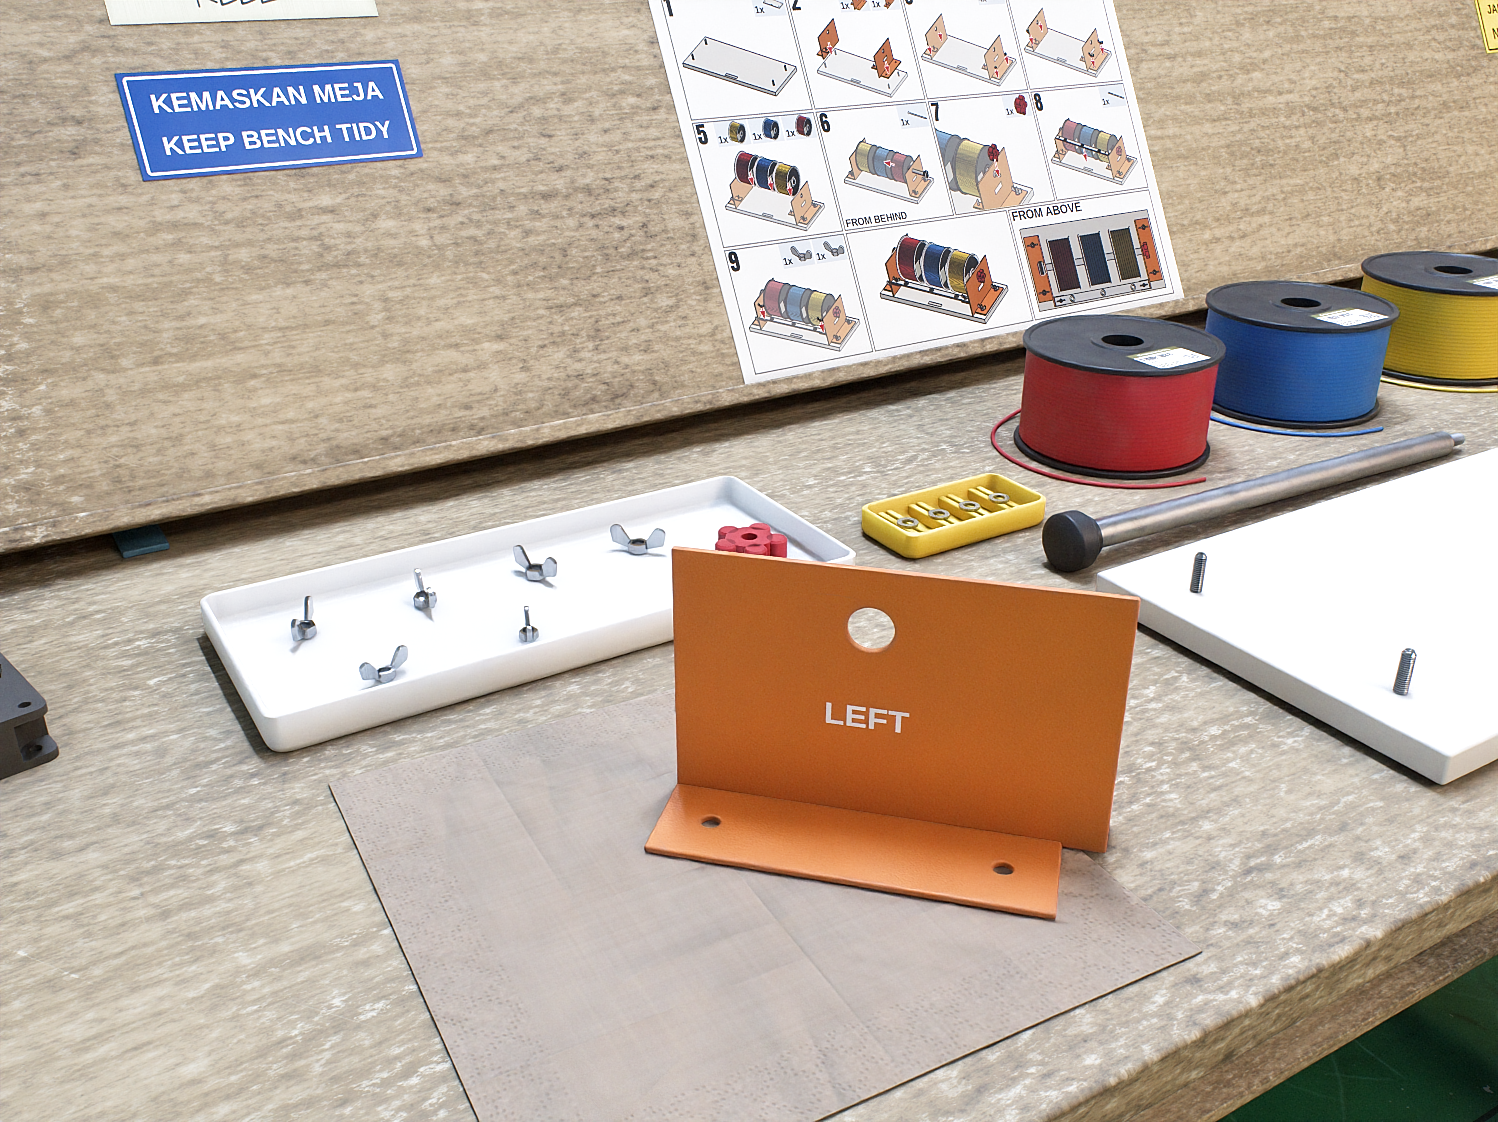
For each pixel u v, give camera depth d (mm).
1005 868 500
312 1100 407
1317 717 587
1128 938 467
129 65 763
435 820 528
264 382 778
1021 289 1040
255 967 457
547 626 665
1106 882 493
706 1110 401
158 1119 401
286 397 783
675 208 911
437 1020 433
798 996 442
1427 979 1333
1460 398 973
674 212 910
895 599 484
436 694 597
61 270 736
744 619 504
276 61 800
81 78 751
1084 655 475
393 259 820
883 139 994
